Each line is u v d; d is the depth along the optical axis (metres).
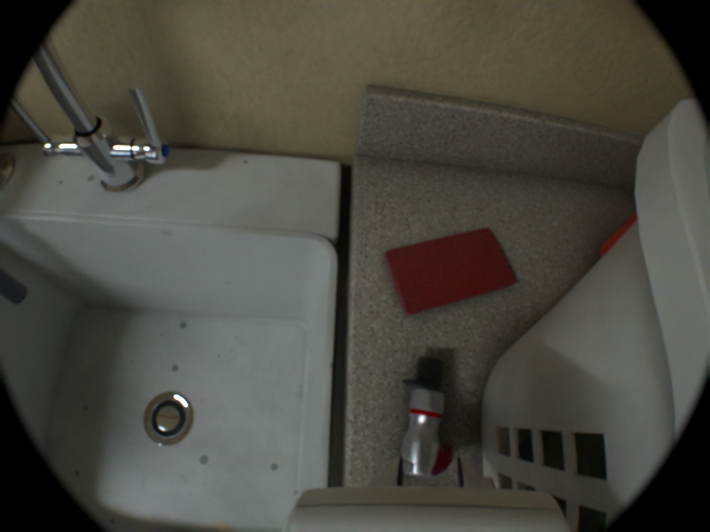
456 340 0.312
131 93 0.256
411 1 0.250
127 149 0.315
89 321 0.575
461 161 0.399
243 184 0.383
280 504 0.493
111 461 0.481
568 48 0.275
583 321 0.153
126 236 0.365
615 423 0.117
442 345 0.308
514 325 0.326
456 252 0.344
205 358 0.578
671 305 0.079
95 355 0.551
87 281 0.490
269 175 0.393
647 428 0.098
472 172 0.409
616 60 0.277
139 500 0.463
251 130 0.384
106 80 0.312
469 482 0.169
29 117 0.272
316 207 0.381
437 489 0.071
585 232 0.391
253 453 0.522
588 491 0.125
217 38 0.279
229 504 0.483
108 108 0.346
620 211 0.417
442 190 0.390
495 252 0.350
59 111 0.343
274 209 0.373
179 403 0.539
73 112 0.265
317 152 0.416
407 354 0.301
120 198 0.356
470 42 0.280
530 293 0.344
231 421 0.539
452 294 0.323
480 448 0.272
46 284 0.499
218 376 0.568
